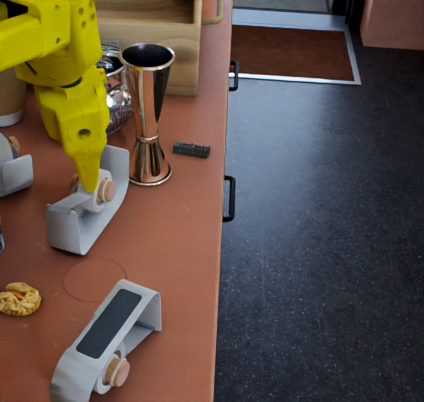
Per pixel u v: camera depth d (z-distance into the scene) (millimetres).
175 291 595
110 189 633
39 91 535
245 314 1869
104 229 649
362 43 3070
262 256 2038
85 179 578
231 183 1585
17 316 567
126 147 747
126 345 538
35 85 541
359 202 2244
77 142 533
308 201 2237
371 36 3024
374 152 2456
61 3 458
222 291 1928
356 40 3089
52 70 513
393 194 2283
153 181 699
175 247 636
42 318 566
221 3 875
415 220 2190
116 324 498
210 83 855
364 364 1763
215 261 624
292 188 2283
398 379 1733
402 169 2388
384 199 2262
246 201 2222
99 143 540
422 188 2314
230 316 1861
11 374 525
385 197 2270
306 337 1820
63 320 566
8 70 718
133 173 699
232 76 2798
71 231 597
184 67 806
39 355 539
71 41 488
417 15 2957
